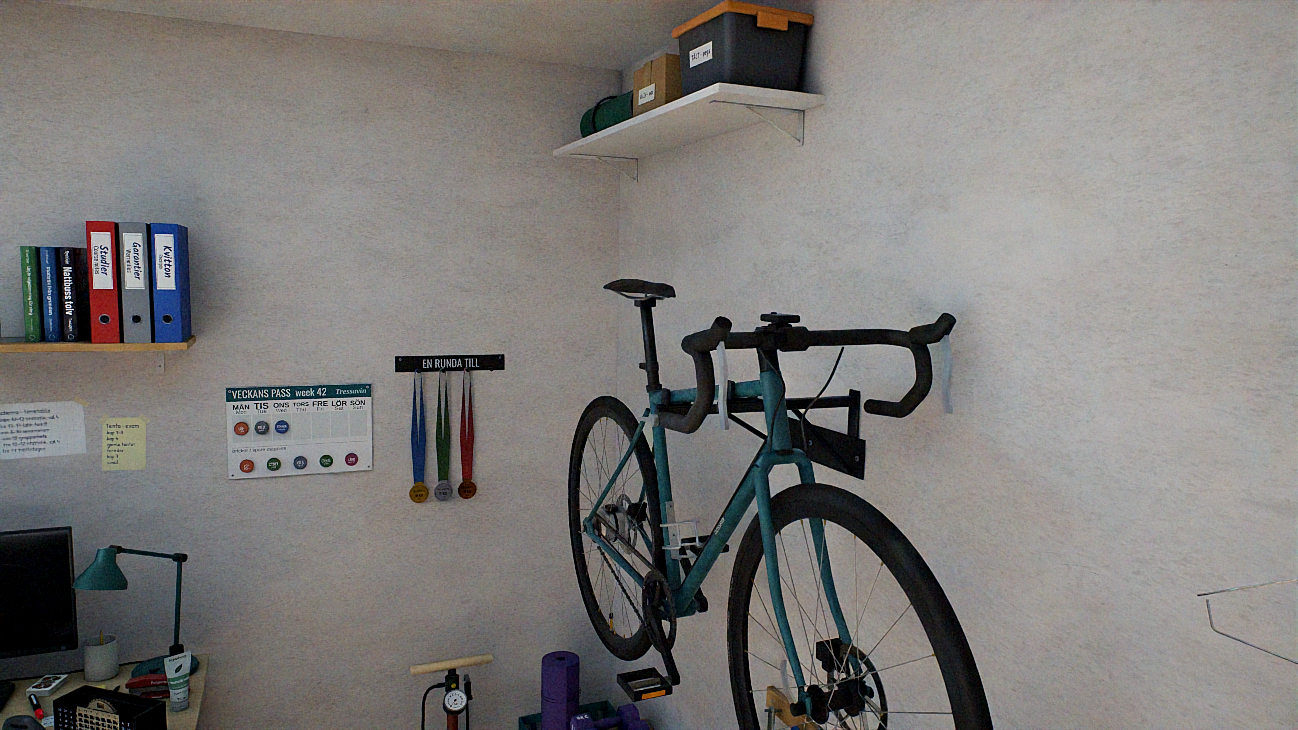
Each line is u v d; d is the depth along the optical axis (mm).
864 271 1704
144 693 2242
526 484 2894
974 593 1451
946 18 1479
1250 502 1032
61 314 2193
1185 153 1096
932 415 1535
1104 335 1210
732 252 2199
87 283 2300
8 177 2248
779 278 1994
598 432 2976
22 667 2379
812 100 1796
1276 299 1000
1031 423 1332
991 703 1422
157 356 2419
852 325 1744
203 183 2425
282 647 2643
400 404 2703
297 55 2483
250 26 2427
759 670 2124
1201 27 1073
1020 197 1341
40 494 2352
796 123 1914
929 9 1517
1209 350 1073
